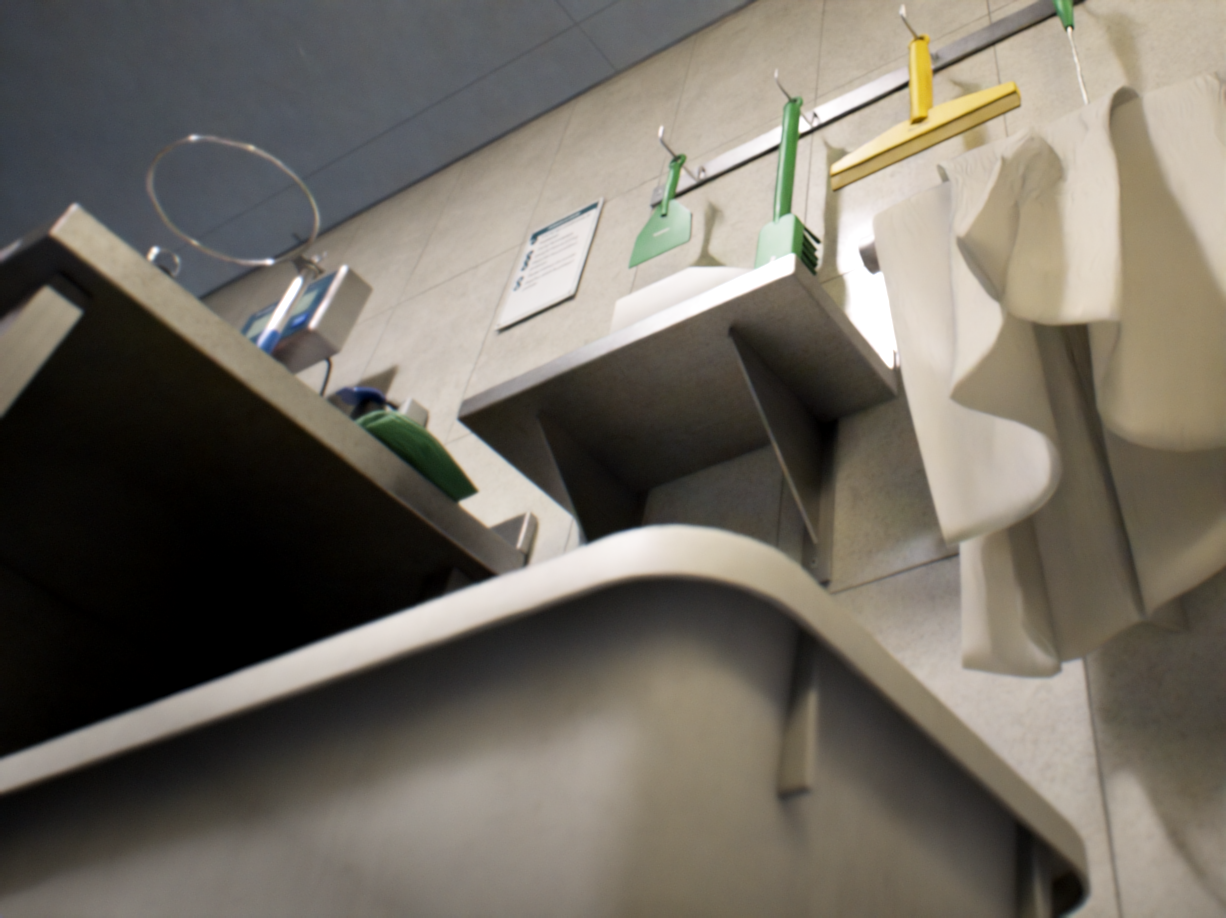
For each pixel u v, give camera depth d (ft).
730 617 1.536
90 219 3.204
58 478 3.733
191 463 3.659
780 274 3.375
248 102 13.374
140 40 12.914
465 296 6.002
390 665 1.728
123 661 4.254
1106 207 2.871
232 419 3.520
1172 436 2.497
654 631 1.505
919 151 4.262
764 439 3.800
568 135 6.840
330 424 3.619
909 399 2.960
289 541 3.895
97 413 3.528
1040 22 4.862
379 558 3.935
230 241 14.704
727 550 1.525
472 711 1.575
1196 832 2.310
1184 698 2.513
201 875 1.653
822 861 1.501
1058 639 2.618
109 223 14.597
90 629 4.201
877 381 3.611
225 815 1.709
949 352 3.078
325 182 14.056
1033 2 5.013
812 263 4.353
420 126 13.488
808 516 3.409
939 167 3.537
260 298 7.737
